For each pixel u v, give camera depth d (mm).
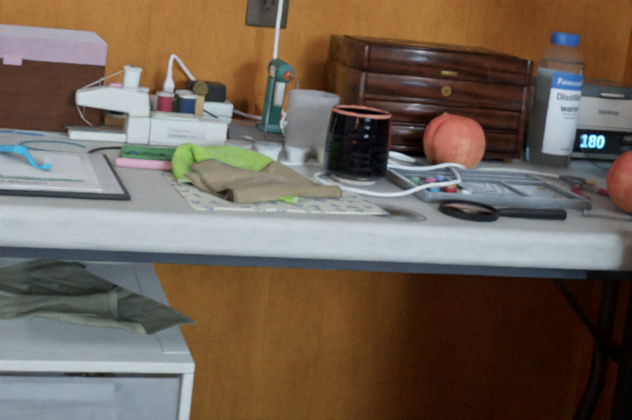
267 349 1677
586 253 1066
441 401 1757
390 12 1643
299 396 1701
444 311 1735
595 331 1667
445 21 1665
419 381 1743
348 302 1696
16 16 1522
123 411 1322
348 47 1455
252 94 1614
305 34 1619
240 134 1444
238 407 1680
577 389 1807
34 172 1050
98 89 1287
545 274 1127
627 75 1736
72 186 1008
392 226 1022
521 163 1459
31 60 1309
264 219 994
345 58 1464
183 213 980
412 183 1178
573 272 1134
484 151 1436
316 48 1626
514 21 1690
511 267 1117
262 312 1667
